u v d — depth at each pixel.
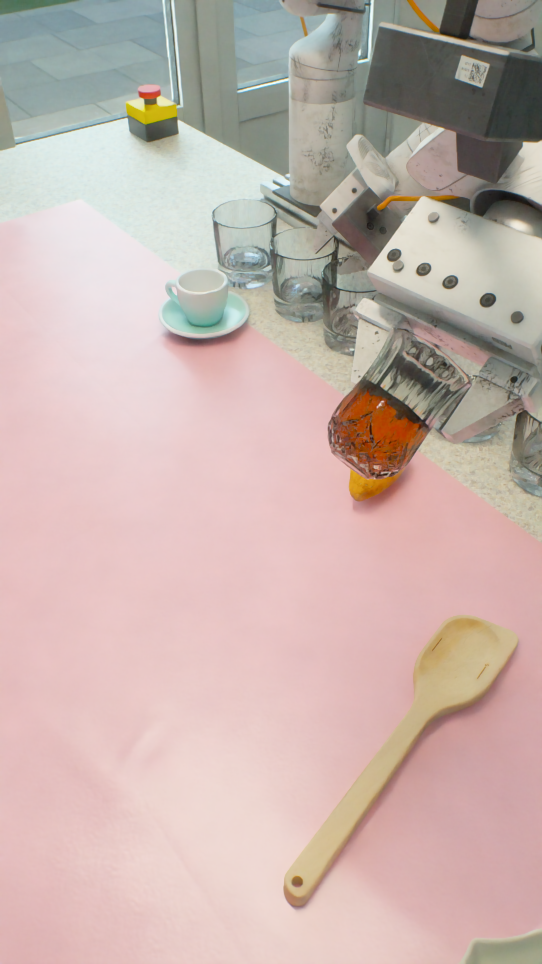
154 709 0.665
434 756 0.631
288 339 1.050
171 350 1.035
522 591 0.746
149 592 0.753
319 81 1.107
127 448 0.900
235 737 0.646
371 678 0.682
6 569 0.777
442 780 0.617
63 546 0.796
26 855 0.582
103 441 0.909
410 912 0.550
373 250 0.890
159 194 1.369
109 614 0.736
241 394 0.966
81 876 0.571
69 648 0.710
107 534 0.807
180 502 0.837
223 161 1.463
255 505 0.832
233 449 0.895
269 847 0.583
